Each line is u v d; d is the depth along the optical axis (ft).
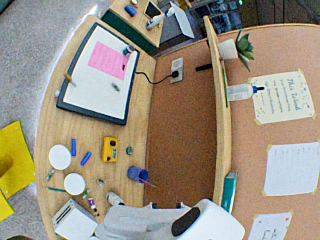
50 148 0.936
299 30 0.853
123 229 0.348
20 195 0.934
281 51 1.144
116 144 1.669
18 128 1.353
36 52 1.663
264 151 1.170
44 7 1.245
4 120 0.926
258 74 1.379
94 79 1.429
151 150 2.258
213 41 1.196
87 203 1.191
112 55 1.668
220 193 0.837
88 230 0.861
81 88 1.268
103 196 1.437
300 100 0.935
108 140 1.564
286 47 1.080
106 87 1.598
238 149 1.387
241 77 1.539
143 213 0.507
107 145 1.541
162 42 3.975
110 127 1.738
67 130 1.166
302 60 0.899
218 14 15.138
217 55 1.190
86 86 1.329
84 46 1.245
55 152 0.900
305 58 0.856
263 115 1.265
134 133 2.136
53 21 1.842
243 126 1.411
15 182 0.922
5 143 0.892
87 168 1.332
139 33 2.123
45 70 2.078
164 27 3.641
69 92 1.126
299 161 0.823
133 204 1.872
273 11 6.833
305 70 0.875
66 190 0.907
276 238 0.616
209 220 0.228
